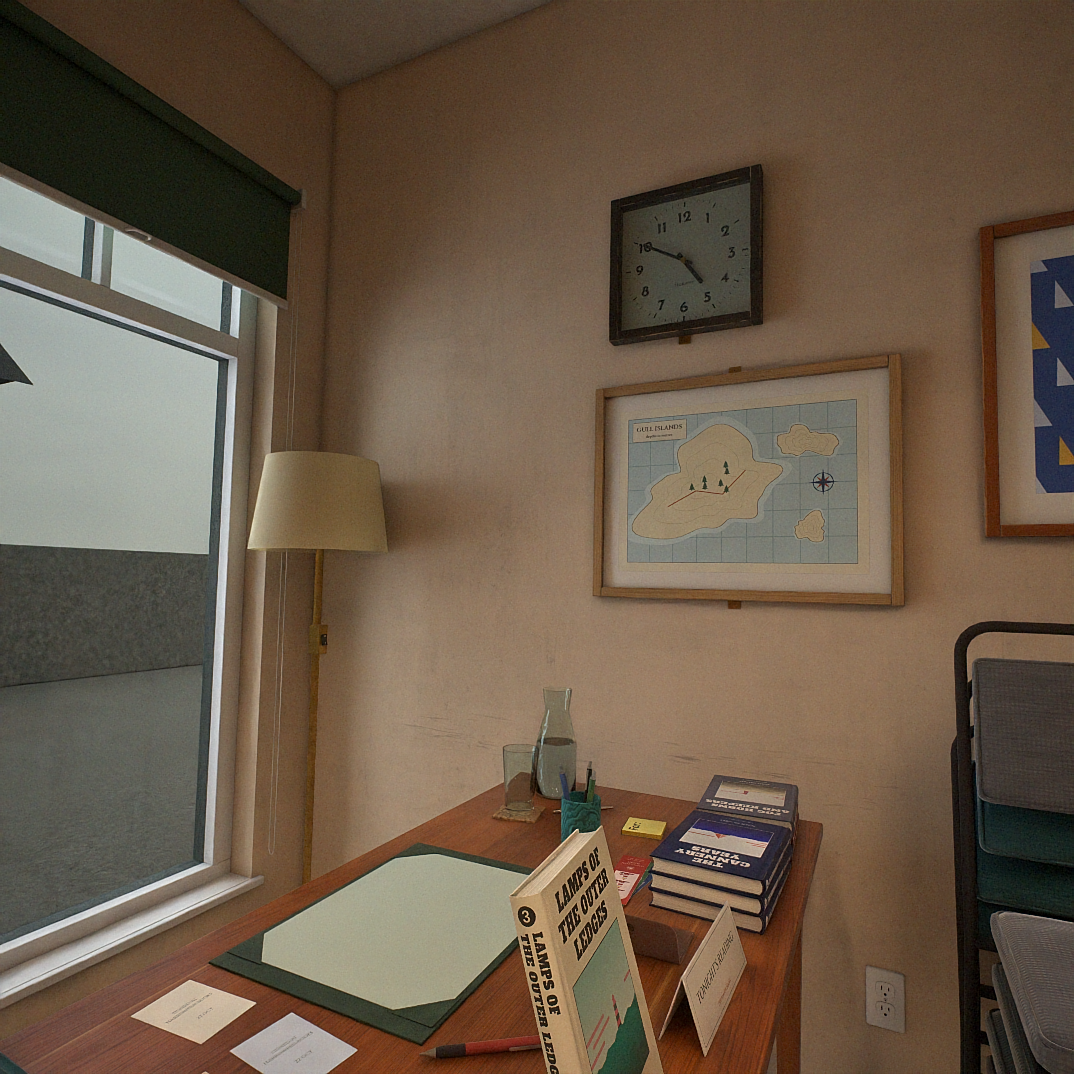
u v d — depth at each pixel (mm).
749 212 1599
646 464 1673
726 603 1574
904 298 1447
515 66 1940
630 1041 597
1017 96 1378
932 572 1391
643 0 1771
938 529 1391
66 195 1482
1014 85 1382
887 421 1438
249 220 1924
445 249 2011
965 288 1397
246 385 2033
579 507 1759
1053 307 1319
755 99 1621
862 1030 1394
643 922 860
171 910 1734
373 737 2013
